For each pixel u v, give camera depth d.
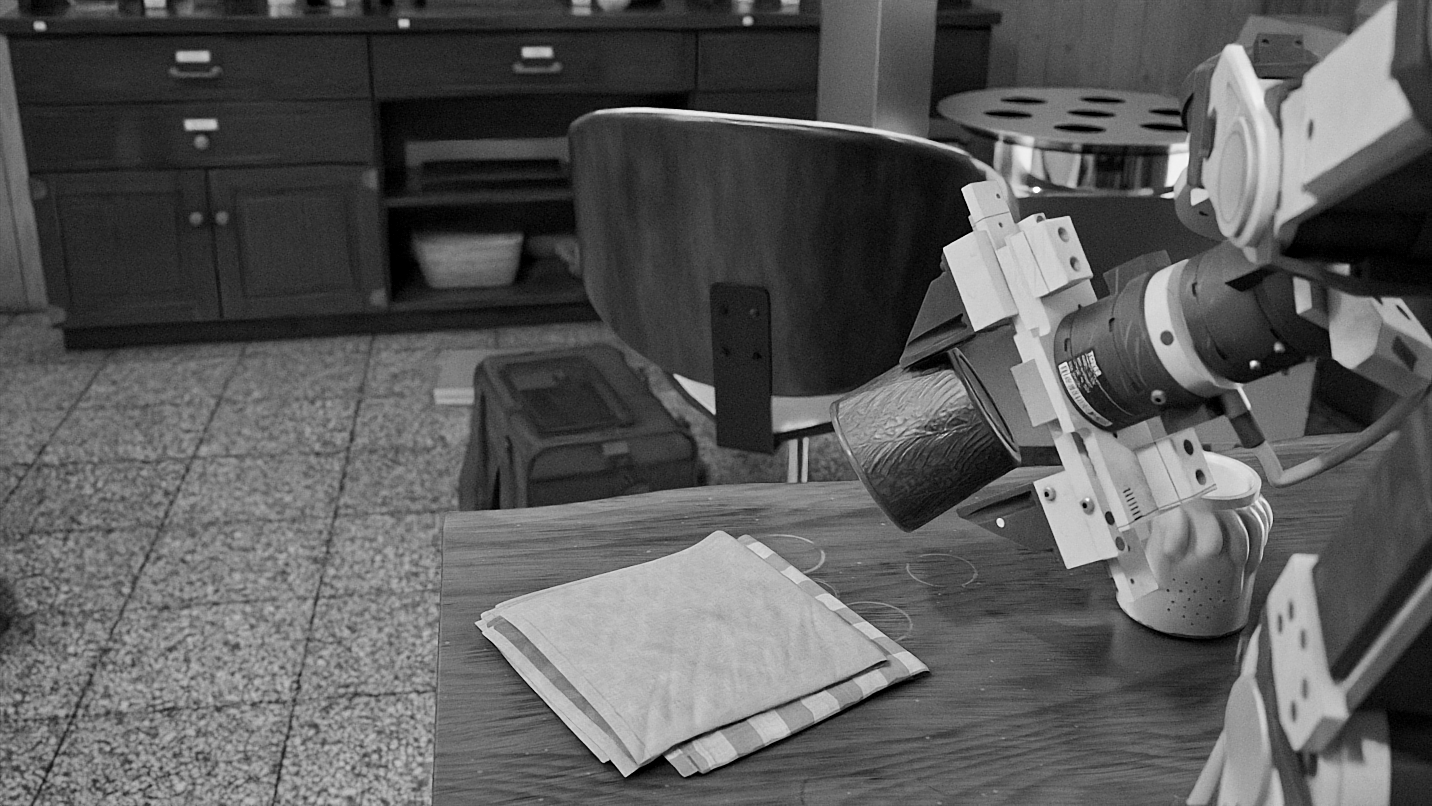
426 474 2.792
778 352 1.596
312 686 2.096
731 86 3.486
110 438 2.924
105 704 2.042
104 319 3.335
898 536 0.910
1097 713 0.730
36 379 3.225
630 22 3.355
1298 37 0.586
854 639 0.756
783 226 1.519
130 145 3.216
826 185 1.490
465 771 0.674
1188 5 4.103
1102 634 0.803
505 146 3.782
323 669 2.138
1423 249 0.476
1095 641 0.795
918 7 2.104
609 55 3.392
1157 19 4.096
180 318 3.374
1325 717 0.396
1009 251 0.646
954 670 0.765
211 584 2.371
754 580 0.814
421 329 3.582
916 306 1.566
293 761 1.927
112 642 2.197
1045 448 2.974
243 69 3.215
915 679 0.756
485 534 0.901
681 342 1.641
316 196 3.355
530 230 3.877
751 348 1.596
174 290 3.350
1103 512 0.634
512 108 3.751
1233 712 0.468
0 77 3.455
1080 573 0.869
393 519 2.608
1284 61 0.581
